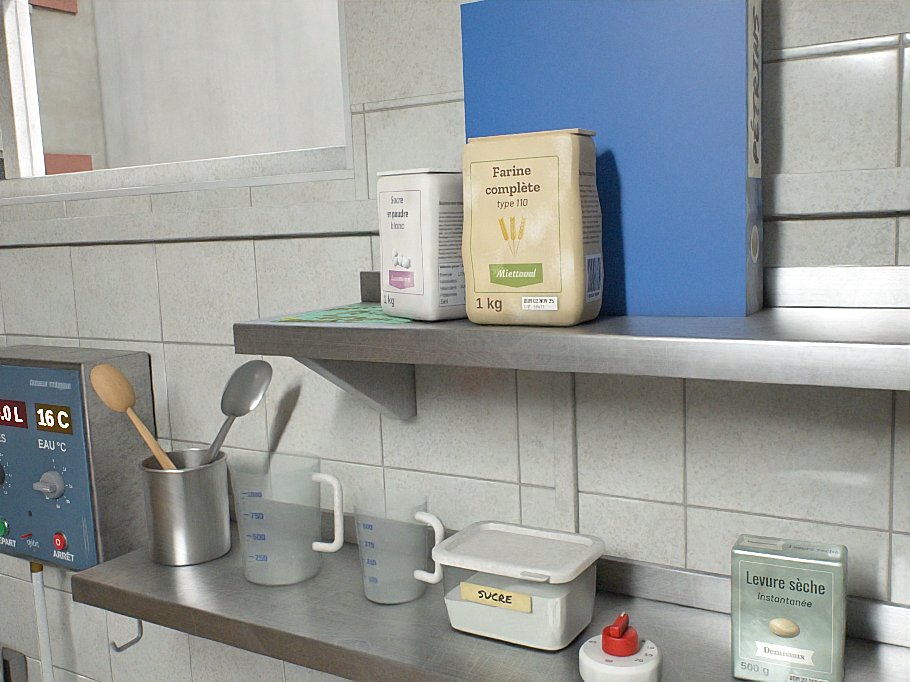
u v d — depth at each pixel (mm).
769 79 888
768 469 940
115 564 1198
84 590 1151
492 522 1032
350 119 1156
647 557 1024
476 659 896
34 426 1383
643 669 812
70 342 1516
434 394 1146
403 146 1120
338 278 1201
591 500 1051
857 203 846
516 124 919
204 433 1375
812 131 874
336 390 1229
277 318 1009
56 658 1661
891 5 825
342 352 906
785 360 684
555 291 806
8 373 1400
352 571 1138
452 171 882
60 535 1377
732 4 800
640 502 1020
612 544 1045
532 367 797
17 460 1419
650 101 848
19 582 1691
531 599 899
